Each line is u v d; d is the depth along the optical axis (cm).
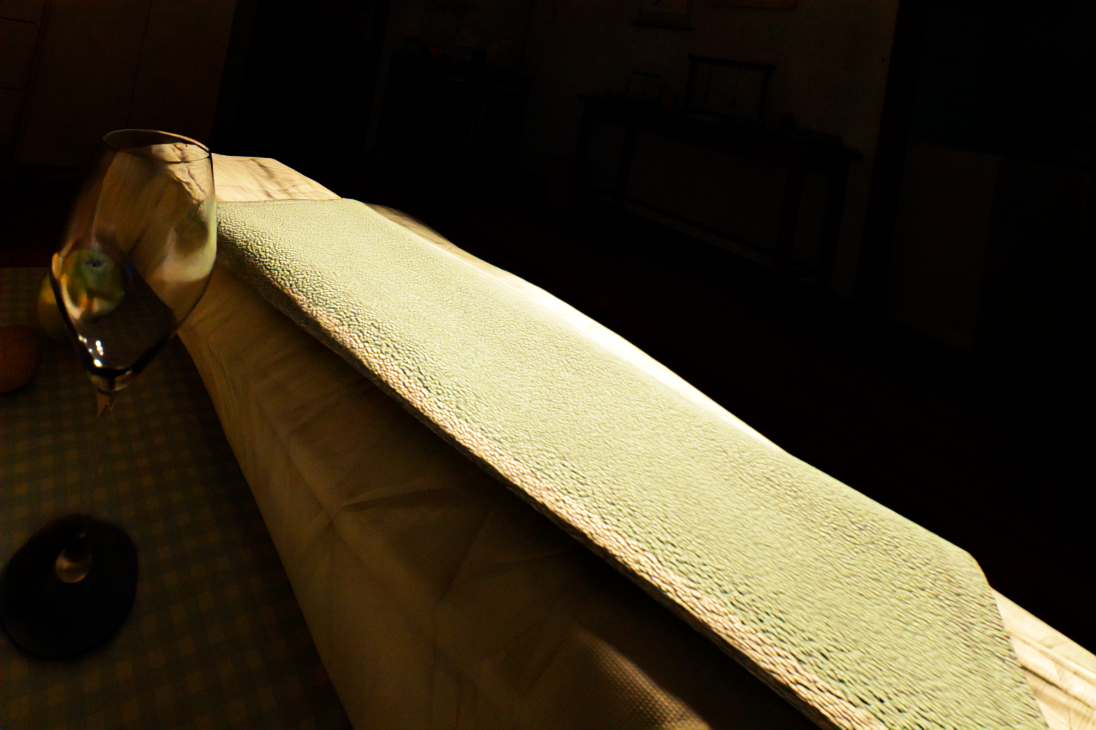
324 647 25.7
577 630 19.9
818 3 272.2
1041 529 126.5
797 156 229.6
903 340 228.4
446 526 23.9
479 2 399.3
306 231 47.1
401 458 27.1
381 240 52.0
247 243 41.7
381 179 324.6
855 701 17.7
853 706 17.6
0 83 207.8
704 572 21.4
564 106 383.2
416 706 21.0
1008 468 148.8
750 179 283.2
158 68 233.0
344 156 353.8
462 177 362.6
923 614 22.5
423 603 21.5
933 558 25.3
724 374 170.2
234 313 38.4
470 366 33.1
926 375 198.3
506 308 43.1
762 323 217.2
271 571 31.9
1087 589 110.9
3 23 207.1
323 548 26.5
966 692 19.2
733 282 260.8
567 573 21.7
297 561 28.5
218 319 38.6
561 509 23.2
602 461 27.1
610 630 19.8
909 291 238.3
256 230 43.4
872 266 238.7
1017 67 370.1
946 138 525.9
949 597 23.4
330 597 25.6
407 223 79.5
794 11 280.0
